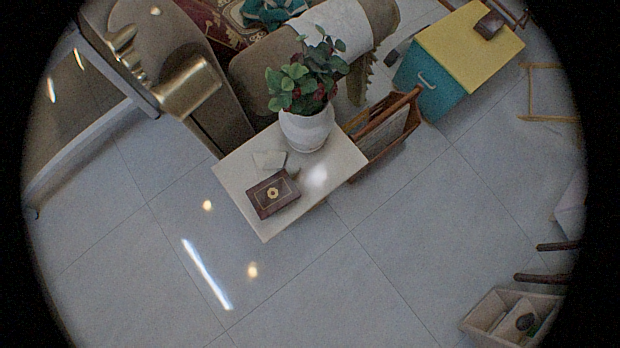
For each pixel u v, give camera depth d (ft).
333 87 1.785
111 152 4.550
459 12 3.783
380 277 4.045
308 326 3.864
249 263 4.091
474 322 3.593
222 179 2.531
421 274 4.054
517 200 4.354
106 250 4.110
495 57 3.568
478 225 4.245
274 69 2.400
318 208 4.312
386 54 5.084
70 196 4.337
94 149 4.566
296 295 3.977
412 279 4.035
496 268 4.063
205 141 2.404
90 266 4.035
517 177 4.462
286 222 2.431
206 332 3.824
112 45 1.333
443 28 3.679
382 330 3.846
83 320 3.798
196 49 1.628
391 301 3.954
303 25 2.427
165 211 4.287
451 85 3.649
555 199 4.358
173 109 1.617
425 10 5.428
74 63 5.107
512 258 4.100
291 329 3.852
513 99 4.880
